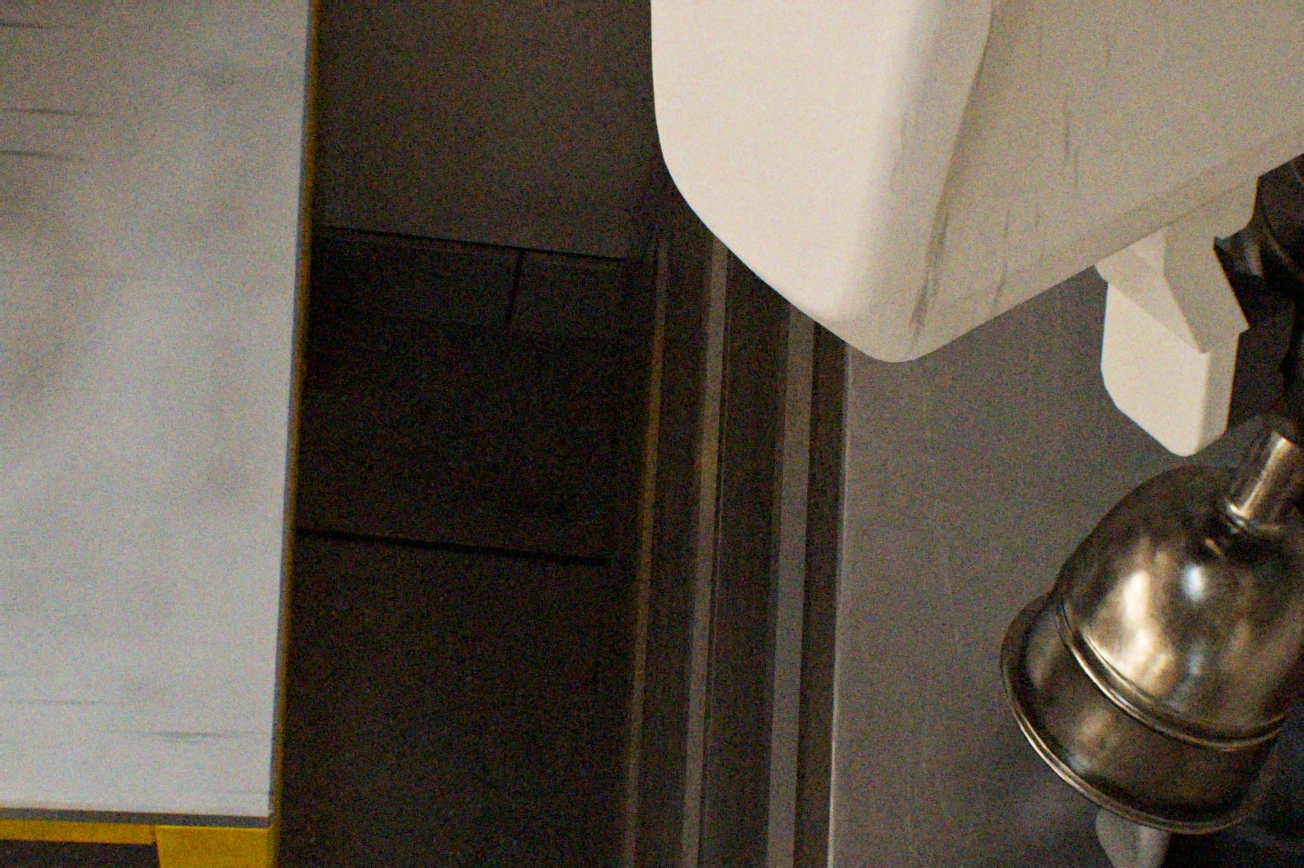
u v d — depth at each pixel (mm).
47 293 788
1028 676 419
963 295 303
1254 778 419
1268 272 366
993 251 303
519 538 1666
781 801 876
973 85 282
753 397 986
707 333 1152
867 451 792
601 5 1361
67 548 767
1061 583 416
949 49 277
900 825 761
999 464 795
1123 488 797
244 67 815
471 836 1611
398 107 1468
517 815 1617
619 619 1396
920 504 789
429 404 1685
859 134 284
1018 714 417
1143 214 316
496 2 1365
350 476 1666
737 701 958
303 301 1553
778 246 303
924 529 787
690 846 1081
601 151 1499
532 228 1589
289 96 814
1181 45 305
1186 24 304
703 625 1106
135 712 756
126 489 774
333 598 1642
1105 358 373
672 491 1212
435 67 1427
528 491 1676
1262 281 364
